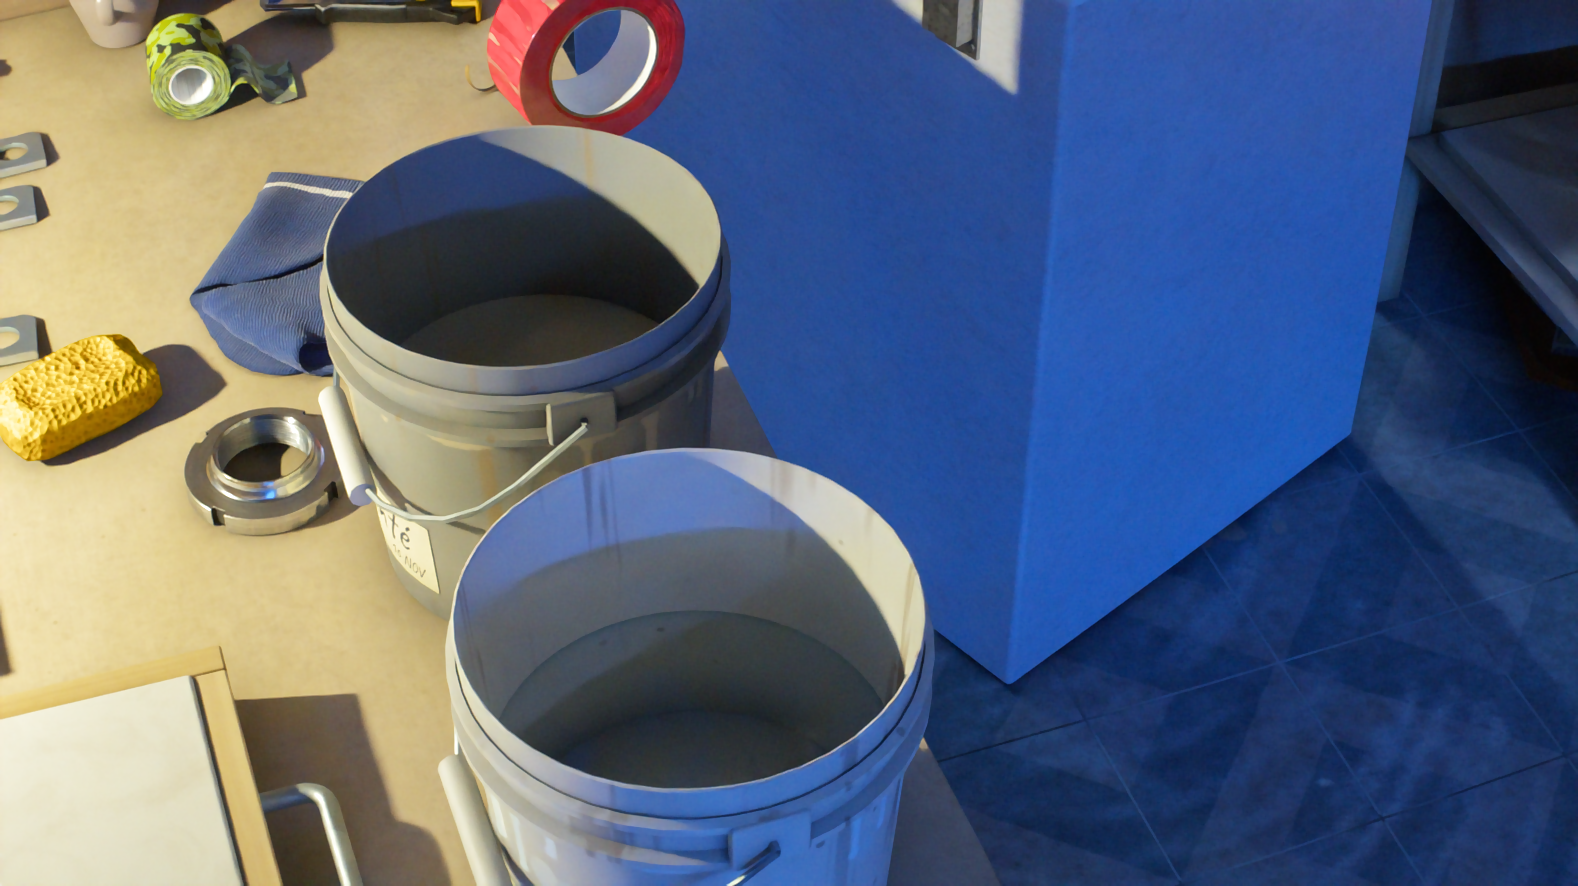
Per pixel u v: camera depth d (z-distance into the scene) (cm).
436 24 172.0
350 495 121.9
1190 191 215.1
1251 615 247.1
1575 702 237.8
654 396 117.8
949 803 119.3
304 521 133.1
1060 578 234.8
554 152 128.9
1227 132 214.5
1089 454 226.3
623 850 97.1
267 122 162.8
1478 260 292.5
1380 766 231.7
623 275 132.5
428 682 124.9
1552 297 248.3
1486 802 228.1
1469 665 241.8
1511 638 244.6
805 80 219.0
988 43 197.4
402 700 123.9
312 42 170.3
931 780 120.4
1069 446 222.8
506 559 106.9
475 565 104.2
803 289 234.6
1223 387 238.9
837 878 102.7
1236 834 225.5
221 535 132.8
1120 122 201.2
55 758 114.4
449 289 132.3
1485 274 290.4
